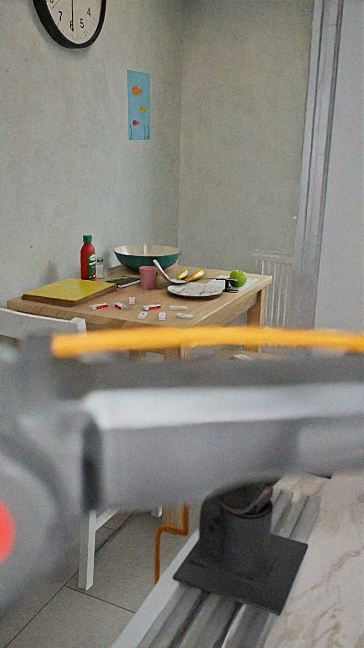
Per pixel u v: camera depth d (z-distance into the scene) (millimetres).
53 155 2240
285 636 696
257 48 2896
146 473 200
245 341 261
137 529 2067
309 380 219
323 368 232
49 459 180
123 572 1858
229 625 696
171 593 763
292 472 216
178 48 3015
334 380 221
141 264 2489
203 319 1921
